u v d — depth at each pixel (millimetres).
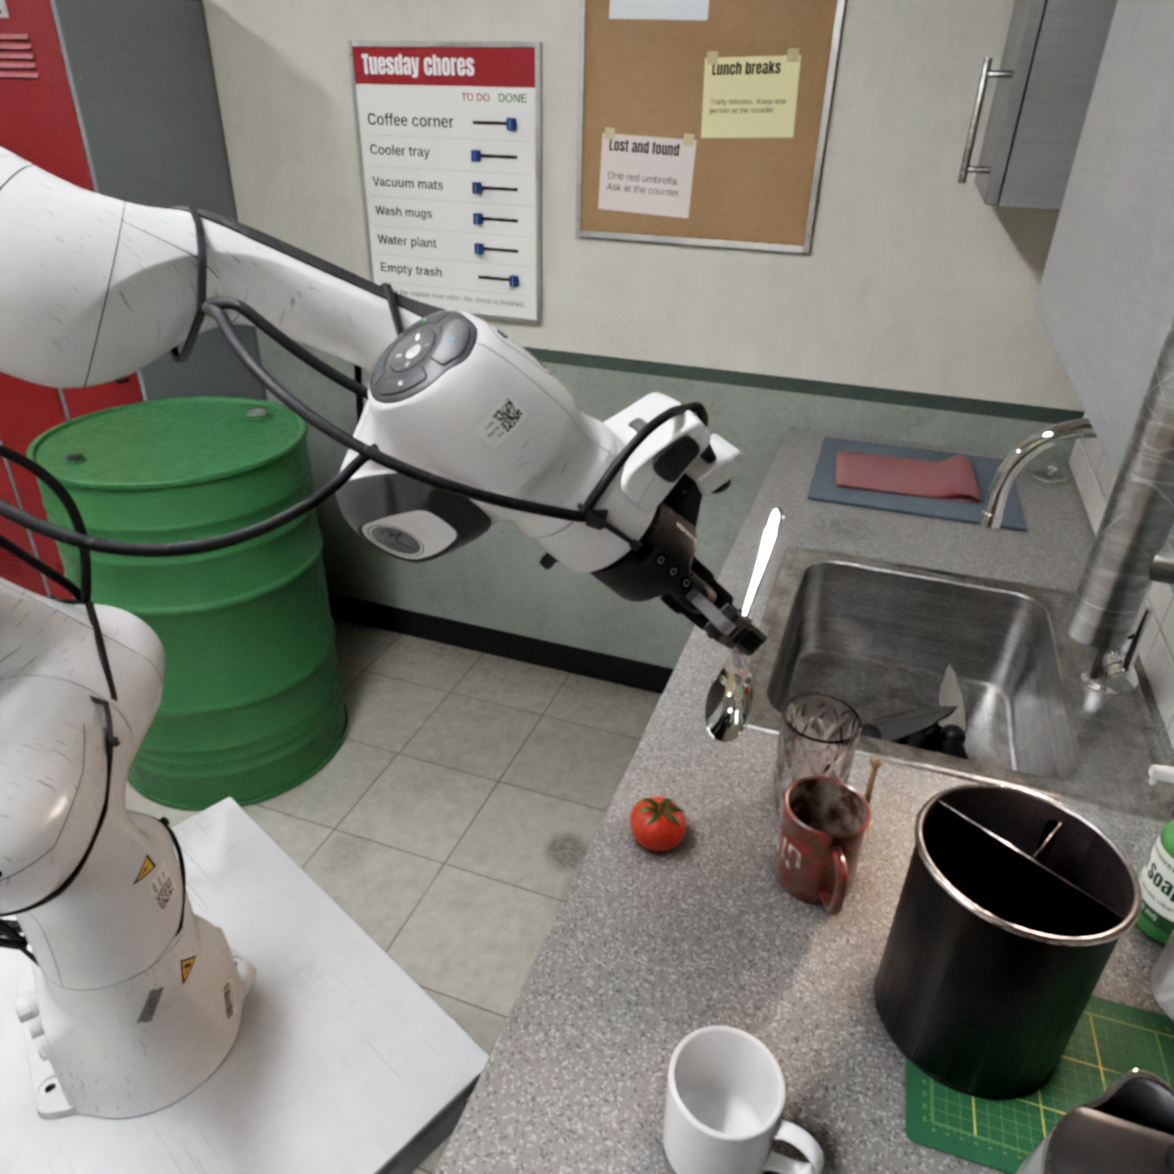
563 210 2081
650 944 789
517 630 2730
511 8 1918
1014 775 998
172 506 1778
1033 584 1410
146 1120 695
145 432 2018
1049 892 631
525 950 1835
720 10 1774
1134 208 386
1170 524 166
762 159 1872
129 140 2028
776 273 1980
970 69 1686
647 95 1893
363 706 2557
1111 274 405
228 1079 725
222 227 524
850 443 1967
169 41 2081
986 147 1549
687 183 1945
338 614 2968
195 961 708
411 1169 707
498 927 1885
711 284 2041
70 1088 684
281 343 489
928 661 1473
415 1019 776
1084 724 1085
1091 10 1172
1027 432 1950
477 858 2055
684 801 952
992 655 1431
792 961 777
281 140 2249
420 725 2486
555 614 2648
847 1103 667
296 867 926
